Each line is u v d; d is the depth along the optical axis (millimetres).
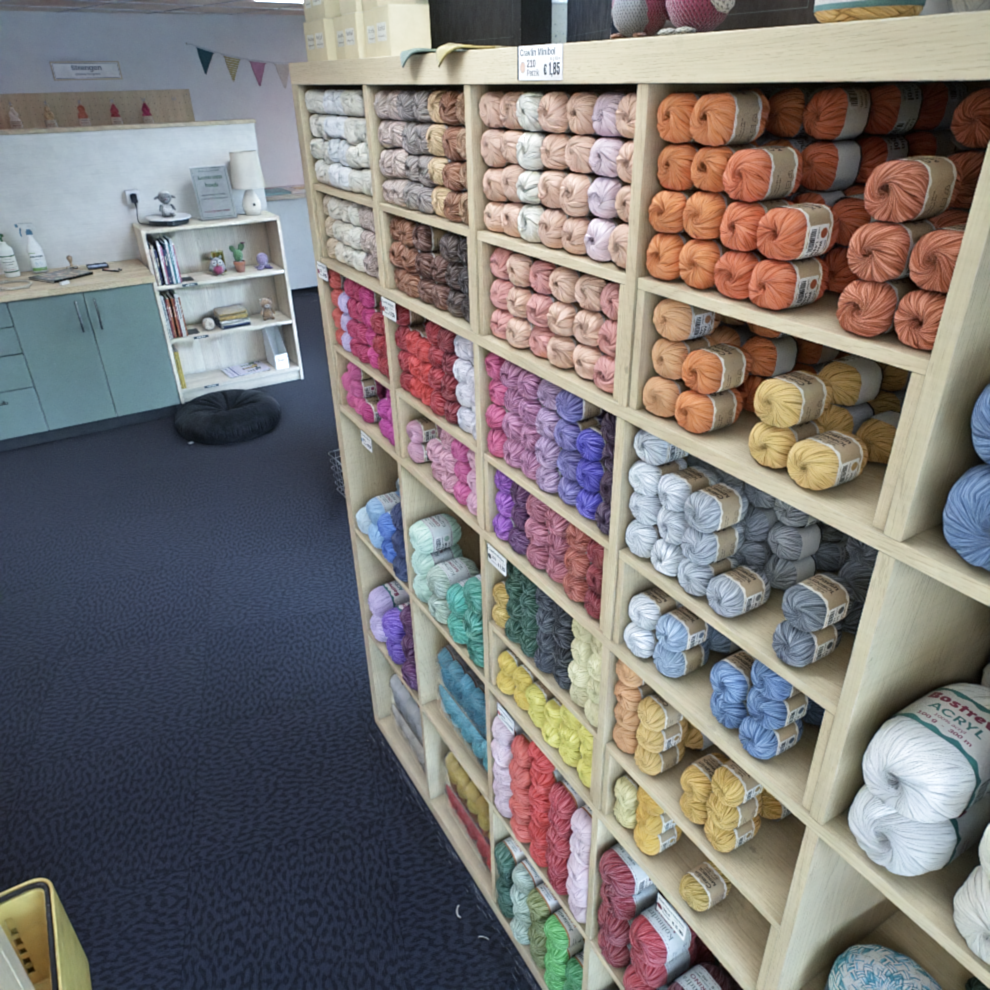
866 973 925
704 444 808
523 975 1737
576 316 955
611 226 870
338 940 1817
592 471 1018
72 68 6068
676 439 837
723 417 821
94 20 6028
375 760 2288
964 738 692
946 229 569
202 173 4525
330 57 1436
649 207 786
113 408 4424
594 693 1171
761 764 876
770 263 685
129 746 2362
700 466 961
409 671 1950
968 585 592
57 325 4110
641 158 772
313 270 7068
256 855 2020
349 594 3024
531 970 1739
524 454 1160
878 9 587
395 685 2243
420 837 2054
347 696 2527
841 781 782
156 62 6338
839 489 715
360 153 1384
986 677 798
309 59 1537
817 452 694
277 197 6623
